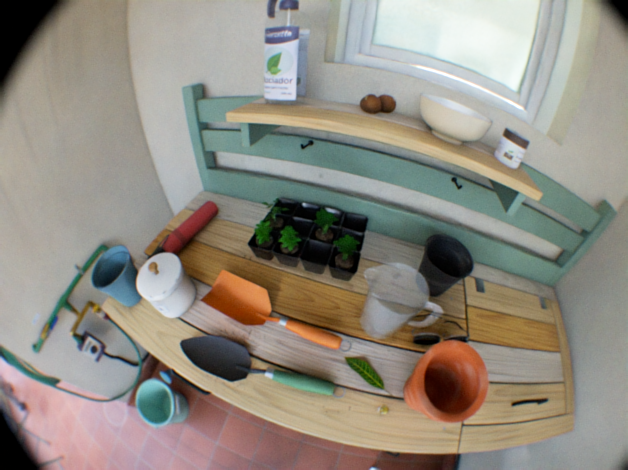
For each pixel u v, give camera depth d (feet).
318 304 1.490
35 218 0.803
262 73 1.389
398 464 2.469
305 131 1.708
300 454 2.552
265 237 1.591
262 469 2.268
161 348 1.099
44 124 0.598
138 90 1.573
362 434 0.946
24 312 0.634
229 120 1.074
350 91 1.381
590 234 1.187
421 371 0.874
